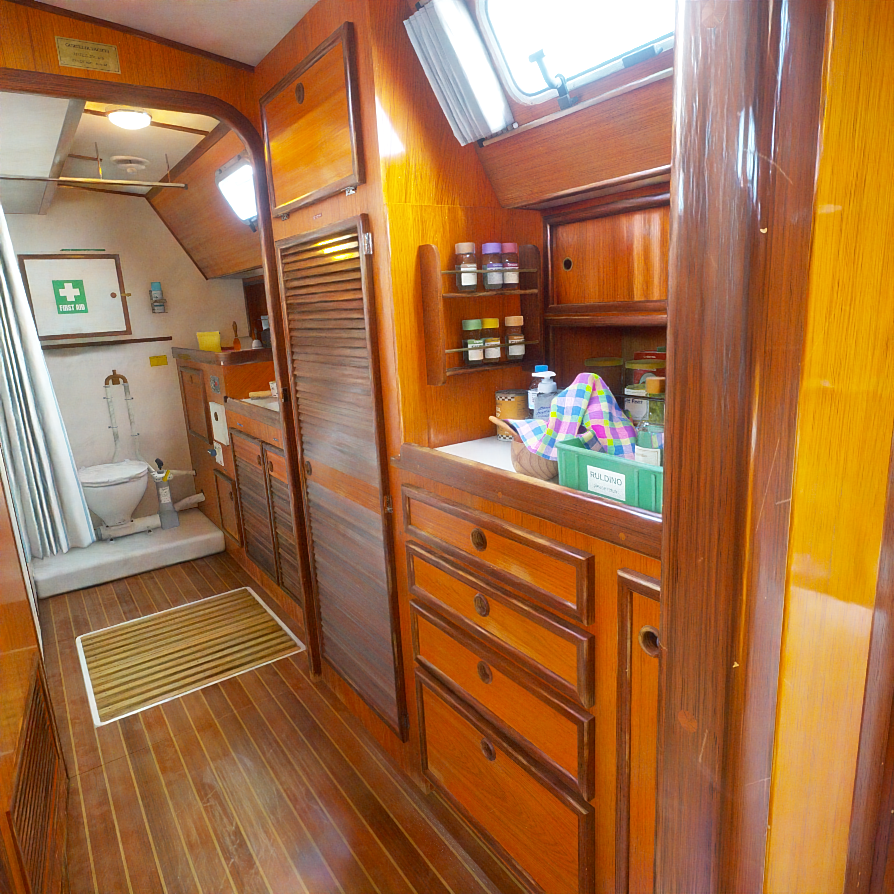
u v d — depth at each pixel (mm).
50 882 1232
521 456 1084
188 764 1739
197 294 3518
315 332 1629
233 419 2741
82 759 1783
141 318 3375
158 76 1568
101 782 1690
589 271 1392
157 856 1447
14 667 1276
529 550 1015
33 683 1404
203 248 3221
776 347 224
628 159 1122
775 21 196
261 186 1743
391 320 1318
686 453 245
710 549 244
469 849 1419
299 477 1942
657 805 292
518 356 1431
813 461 254
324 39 1347
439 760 1413
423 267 1290
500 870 1362
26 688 1354
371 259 1340
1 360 2267
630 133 1085
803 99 209
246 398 2828
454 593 1233
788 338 228
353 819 1520
